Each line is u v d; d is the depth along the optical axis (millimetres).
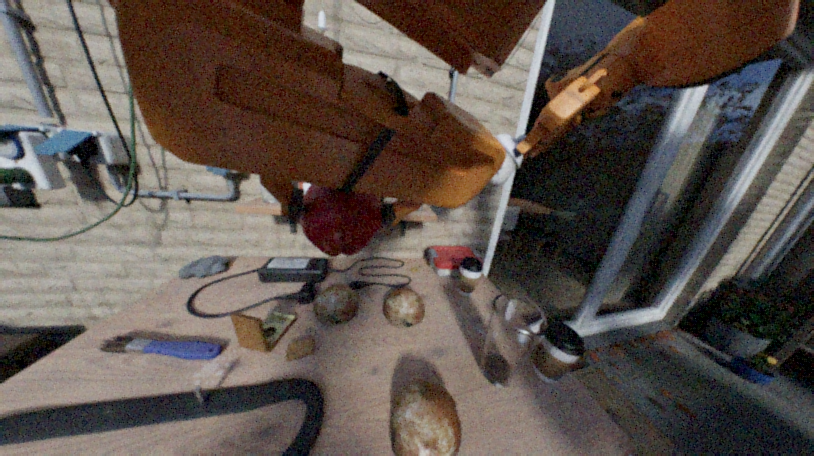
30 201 424
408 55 512
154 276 561
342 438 226
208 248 570
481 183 148
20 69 356
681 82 217
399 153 115
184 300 387
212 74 62
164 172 481
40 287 497
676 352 1323
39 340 475
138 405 219
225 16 53
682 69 206
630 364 1211
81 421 196
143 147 453
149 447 191
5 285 475
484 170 138
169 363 272
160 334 311
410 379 305
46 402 207
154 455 186
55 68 368
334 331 375
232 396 245
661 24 192
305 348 321
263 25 57
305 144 92
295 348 319
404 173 126
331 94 78
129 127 431
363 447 221
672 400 1003
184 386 249
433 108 118
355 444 222
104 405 212
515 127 647
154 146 458
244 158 89
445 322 432
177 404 227
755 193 1229
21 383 218
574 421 265
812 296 1275
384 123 82
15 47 329
